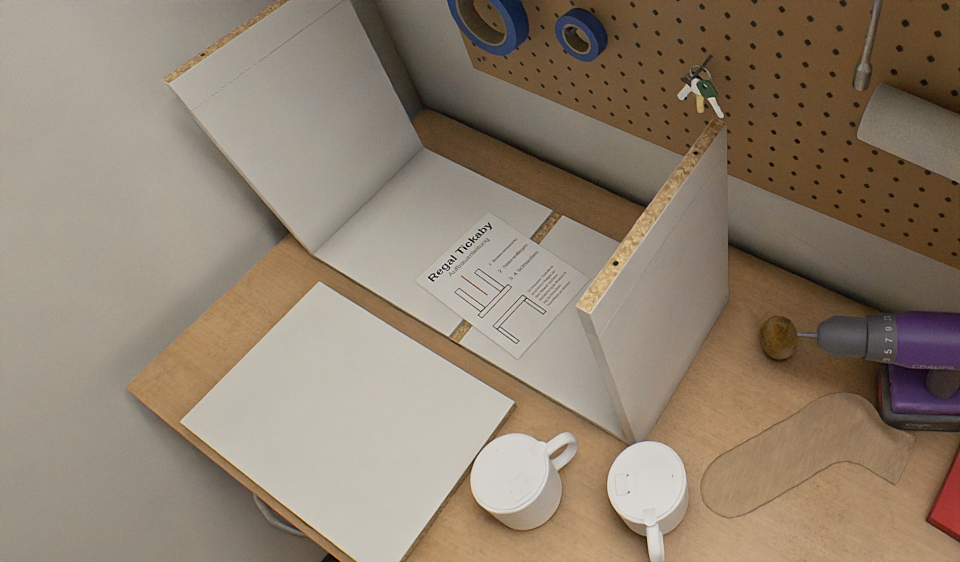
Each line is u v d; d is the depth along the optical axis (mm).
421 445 827
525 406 878
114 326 872
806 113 753
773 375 913
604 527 786
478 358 920
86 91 753
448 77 1136
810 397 893
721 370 916
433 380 881
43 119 723
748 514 798
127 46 777
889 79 663
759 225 994
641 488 716
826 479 826
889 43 633
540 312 948
